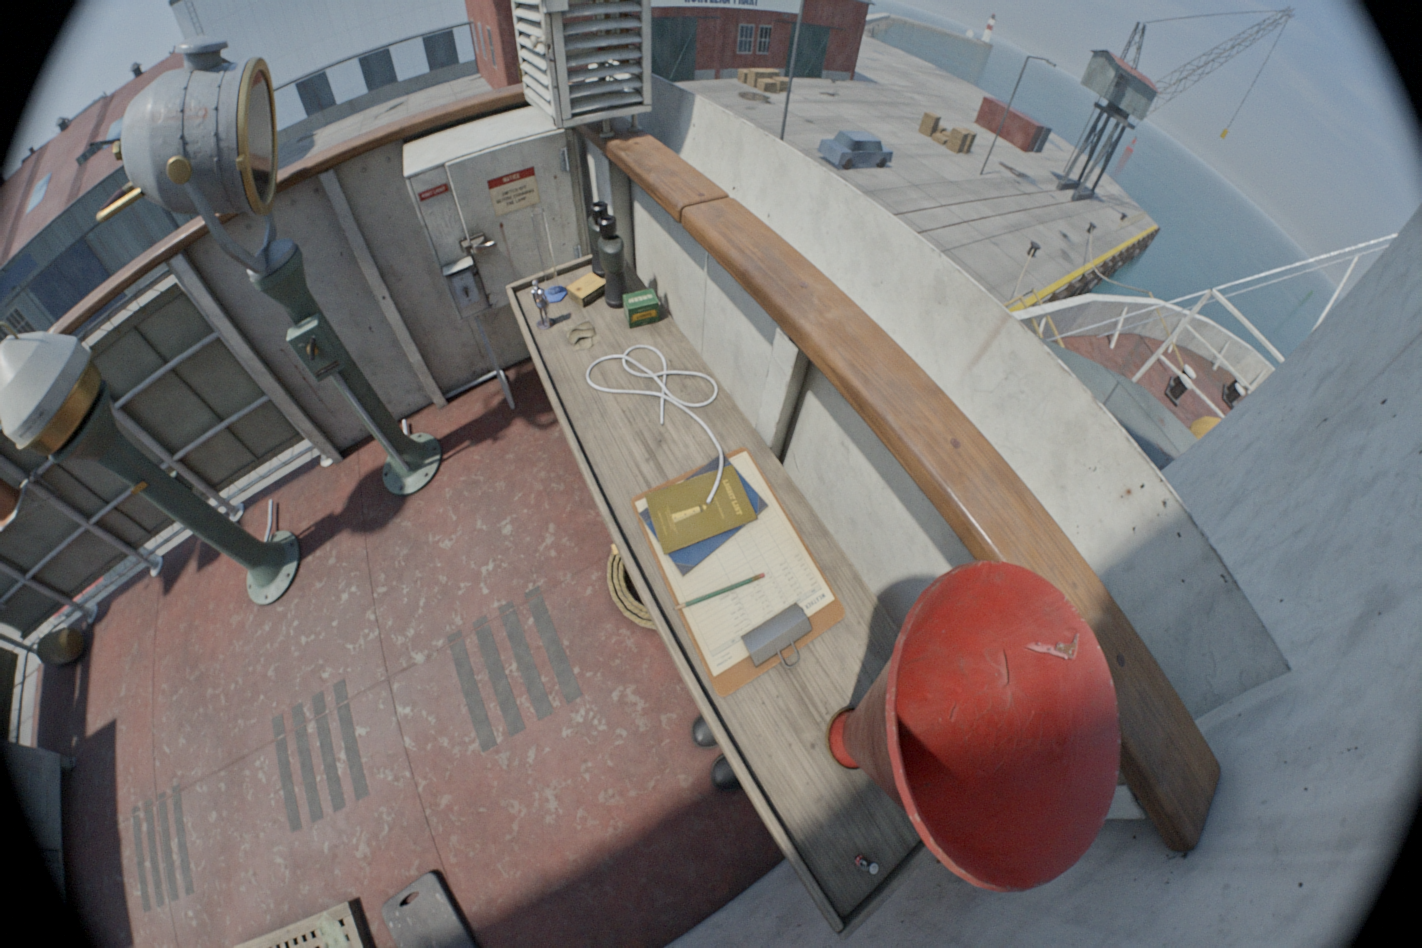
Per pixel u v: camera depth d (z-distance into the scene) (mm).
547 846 1013
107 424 561
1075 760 240
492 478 1635
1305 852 120
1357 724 136
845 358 514
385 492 1546
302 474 1534
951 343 567
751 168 789
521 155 1036
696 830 1086
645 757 1186
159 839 639
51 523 659
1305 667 233
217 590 1189
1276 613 326
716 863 1040
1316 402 456
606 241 826
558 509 1595
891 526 638
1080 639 267
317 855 838
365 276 1249
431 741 1113
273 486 1481
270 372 1176
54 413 383
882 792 482
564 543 1527
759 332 759
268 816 847
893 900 571
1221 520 610
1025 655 310
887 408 477
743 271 606
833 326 545
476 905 885
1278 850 145
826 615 606
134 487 678
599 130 886
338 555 1377
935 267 552
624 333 881
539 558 1486
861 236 641
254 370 1091
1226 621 312
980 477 438
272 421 1317
